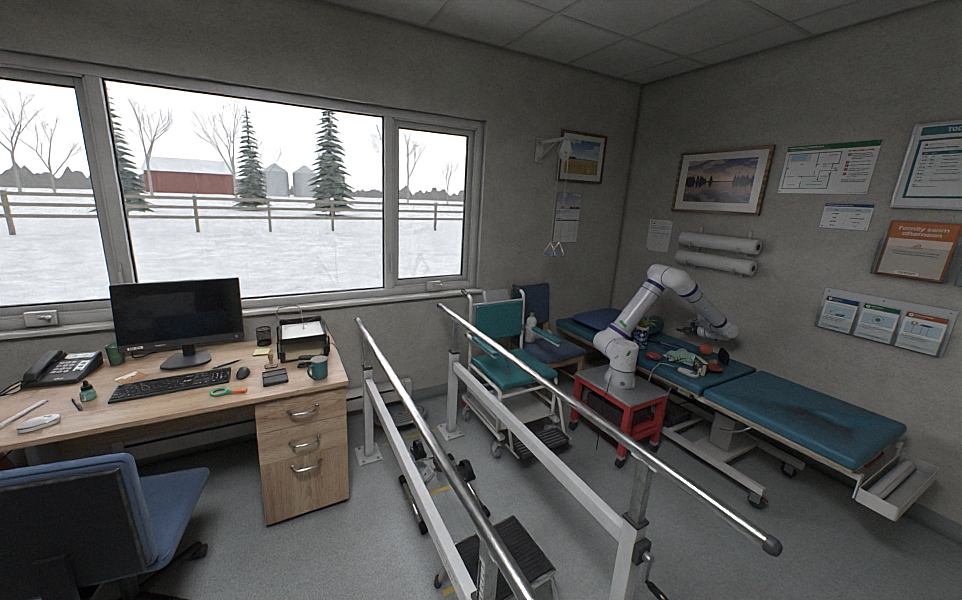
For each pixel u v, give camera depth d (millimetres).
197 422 1982
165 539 1219
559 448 2418
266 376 1752
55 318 1837
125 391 1549
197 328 1849
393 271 2584
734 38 2279
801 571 1663
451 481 1046
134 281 1978
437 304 2586
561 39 2393
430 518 1238
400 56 2278
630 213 3437
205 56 1857
